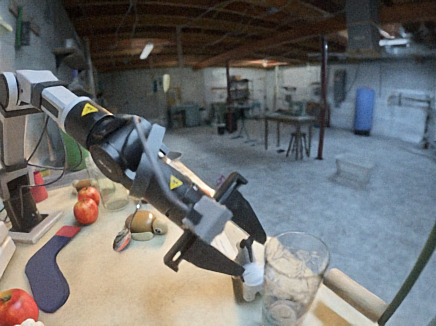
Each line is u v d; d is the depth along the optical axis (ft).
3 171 1.035
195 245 0.756
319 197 7.226
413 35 8.343
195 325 0.728
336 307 0.734
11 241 1.004
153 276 0.997
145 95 23.149
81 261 1.059
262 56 20.230
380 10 5.966
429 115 11.867
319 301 0.784
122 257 1.127
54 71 4.330
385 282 3.322
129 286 0.920
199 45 15.409
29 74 0.724
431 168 8.764
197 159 12.497
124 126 0.733
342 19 7.661
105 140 0.661
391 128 16.089
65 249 1.147
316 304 0.772
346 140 15.641
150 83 23.003
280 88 28.558
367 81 17.104
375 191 7.172
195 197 0.758
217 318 0.761
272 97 30.503
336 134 18.041
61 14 4.707
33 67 2.936
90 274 0.969
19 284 0.791
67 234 1.275
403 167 9.279
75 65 6.118
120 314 0.754
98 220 1.513
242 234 1.331
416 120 13.717
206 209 0.616
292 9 8.119
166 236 1.337
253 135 18.563
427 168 8.823
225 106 27.157
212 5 7.609
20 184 1.177
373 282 3.414
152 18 8.783
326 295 0.807
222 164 11.383
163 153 0.828
